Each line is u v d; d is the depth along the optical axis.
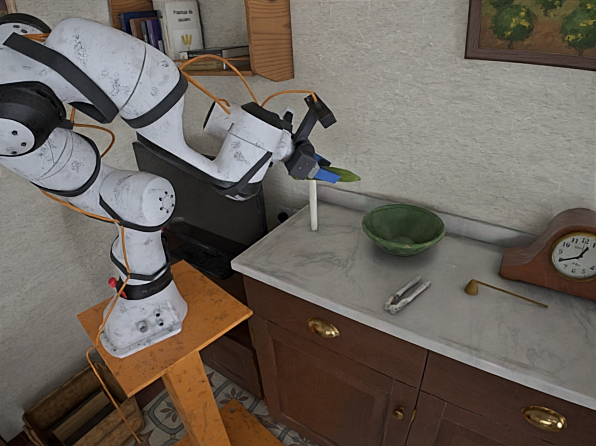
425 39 0.928
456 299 0.862
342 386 1.066
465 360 0.725
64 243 1.431
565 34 0.733
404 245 0.930
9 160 0.484
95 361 1.571
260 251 1.095
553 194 0.911
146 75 0.456
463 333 0.766
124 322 0.773
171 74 0.487
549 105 0.826
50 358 1.471
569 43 0.737
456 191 1.072
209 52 1.155
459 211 1.094
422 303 0.859
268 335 1.172
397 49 0.983
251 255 1.079
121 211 0.665
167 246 1.707
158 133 0.520
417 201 1.163
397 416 0.927
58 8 1.174
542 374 0.651
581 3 0.685
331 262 1.027
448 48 0.906
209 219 1.450
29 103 0.380
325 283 0.948
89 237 1.523
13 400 1.348
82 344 1.598
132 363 0.756
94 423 1.461
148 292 0.785
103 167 0.693
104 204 0.670
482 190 1.024
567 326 0.750
